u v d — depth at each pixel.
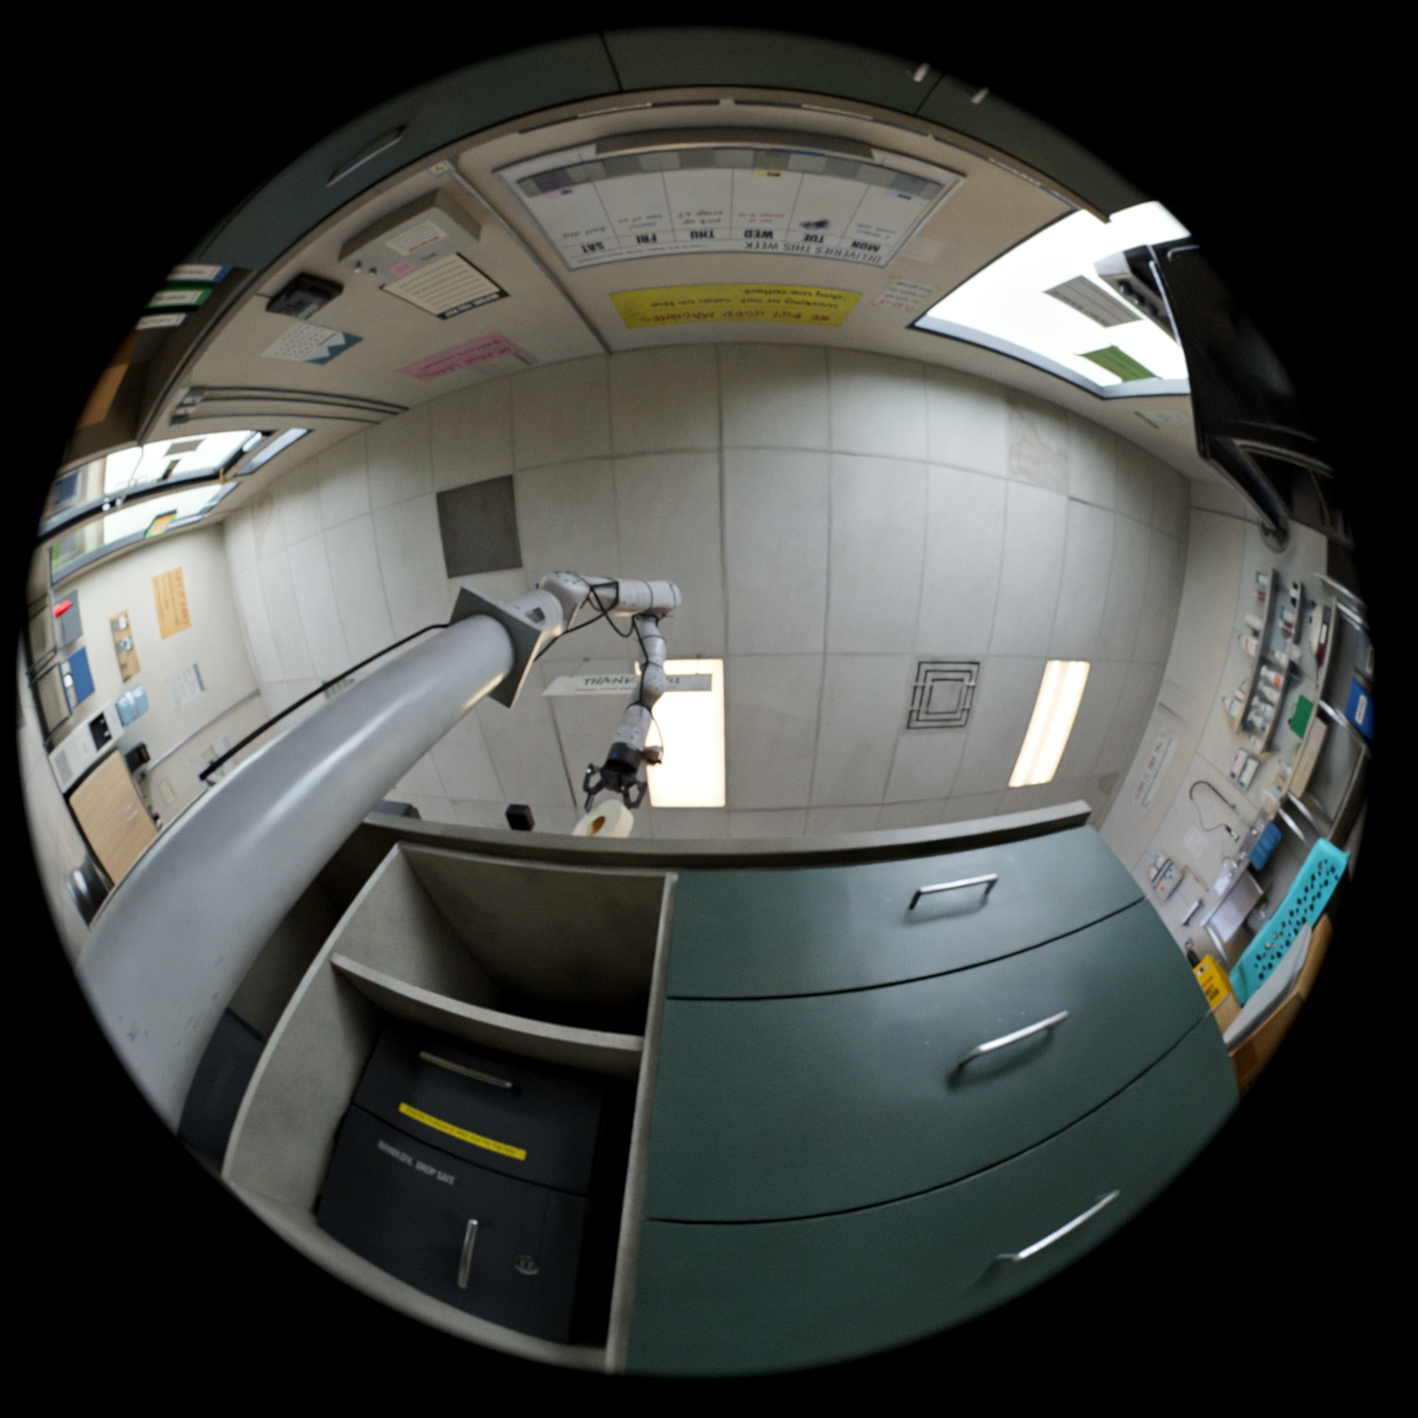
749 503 2.117
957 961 0.379
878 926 0.451
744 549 2.233
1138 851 2.465
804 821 3.072
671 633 2.473
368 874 0.707
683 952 0.445
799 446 1.954
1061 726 2.615
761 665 2.534
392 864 0.581
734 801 3.007
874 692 2.573
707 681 2.139
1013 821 0.564
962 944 0.399
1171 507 1.632
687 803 3.044
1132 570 1.967
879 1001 0.356
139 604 1.127
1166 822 2.132
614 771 0.871
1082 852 0.473
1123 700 2.458
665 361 1.770
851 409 1.832
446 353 1.299
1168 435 1.043
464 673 0.409
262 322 0.370
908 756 2.777
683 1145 0.231
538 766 2.961
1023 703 2.541
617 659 2.557
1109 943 0.312
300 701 0.288
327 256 0.304
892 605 2.317
